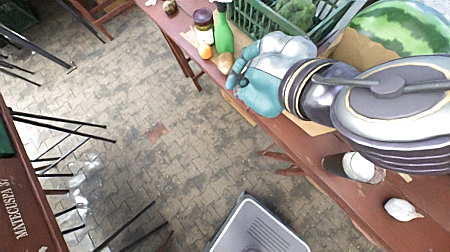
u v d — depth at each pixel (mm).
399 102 87
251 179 1279
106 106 1564
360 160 343
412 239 386
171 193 1284
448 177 421
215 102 1505
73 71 1720
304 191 1230
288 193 1232
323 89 142
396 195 416
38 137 1507
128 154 1404
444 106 76
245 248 904
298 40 212
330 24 510
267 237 919
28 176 652
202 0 732
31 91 1674
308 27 533
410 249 380
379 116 92
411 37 359
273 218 947
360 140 103
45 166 1319
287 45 221
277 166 1297
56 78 1706
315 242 1127
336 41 277
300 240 906
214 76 605
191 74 1289
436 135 77
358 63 294
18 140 716
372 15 391
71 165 1405
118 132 1473
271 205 1214
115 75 1669
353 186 428
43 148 1470
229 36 527
